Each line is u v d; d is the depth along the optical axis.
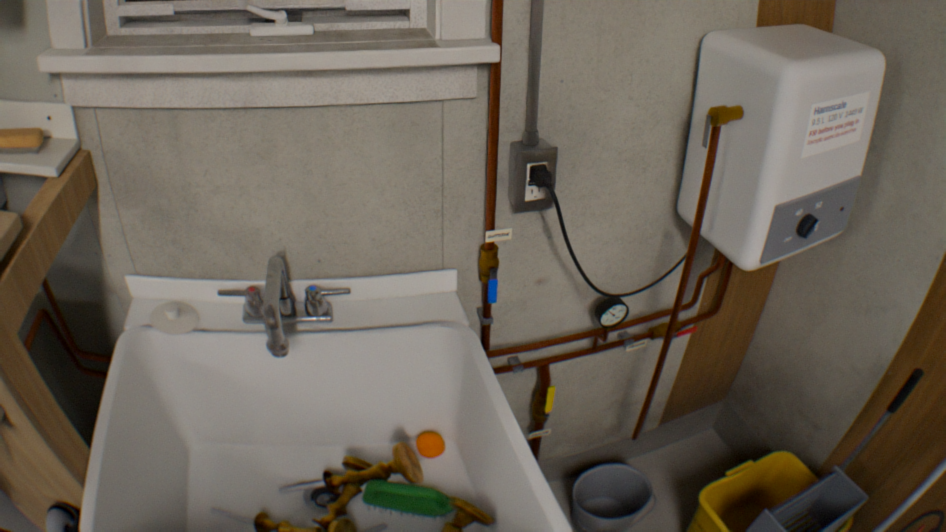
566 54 0.948
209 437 0.769
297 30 0.864
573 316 1.070
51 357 0.778
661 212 1.073
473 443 0.771
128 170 0.785
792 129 0.782
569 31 0.942
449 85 0.889
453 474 0.798
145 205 0.802
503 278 1.003
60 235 0.587
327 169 0.876
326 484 0.689
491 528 0.654
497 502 0.637
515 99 0.939
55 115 0.723
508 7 0.907
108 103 0.747
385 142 0.893
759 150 0.821
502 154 0.951
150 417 0.642
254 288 0.819
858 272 0.967
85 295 0.789
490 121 0.894
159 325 0.740
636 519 1.029
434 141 0.915
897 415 0.721
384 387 0.847
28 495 0.331
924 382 0.688
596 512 1.074
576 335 1.013
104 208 0.780
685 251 1.117
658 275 1.110
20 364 0.368
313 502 0.695
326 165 0.874
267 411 0.795
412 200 0.924
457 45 0.849
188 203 0.822
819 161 0.818
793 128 0.782
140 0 0.822
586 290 1.063
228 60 0.753
